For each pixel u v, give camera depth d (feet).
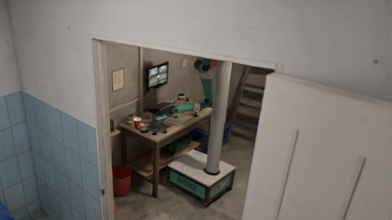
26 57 8.149
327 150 2.933
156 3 4.318
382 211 2.654
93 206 7.756
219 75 9.394
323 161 2.991
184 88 13.470
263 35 3.338
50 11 6.537
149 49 11.560
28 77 8.438
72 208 8.830
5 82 8.793
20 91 9.141
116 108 11.453
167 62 11.952
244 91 14.148
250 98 14.026
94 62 5.915
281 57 3.264
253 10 3.339
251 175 3.804
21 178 10.129
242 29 3.494
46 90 7.824
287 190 3.415
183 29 4.104
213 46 3.839
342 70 2.885
